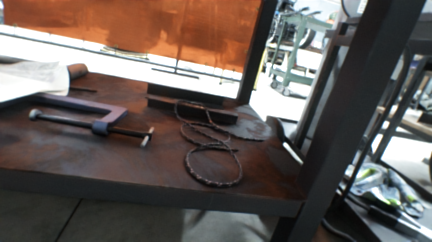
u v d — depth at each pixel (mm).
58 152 343
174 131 507
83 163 333
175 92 724
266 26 800
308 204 377
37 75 610
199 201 352
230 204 362
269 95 2440
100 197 328
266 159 481
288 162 490
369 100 318
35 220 487
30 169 295
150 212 586
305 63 3665
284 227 422
